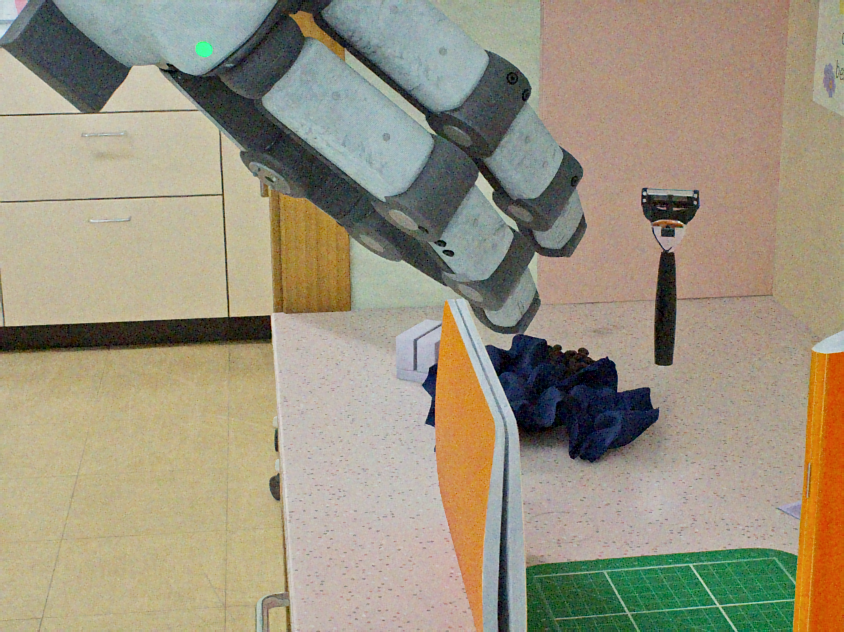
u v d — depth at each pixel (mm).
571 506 973
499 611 782
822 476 604
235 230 3863
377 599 858
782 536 930
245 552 2840
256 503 3045
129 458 3269
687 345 1272
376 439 1082
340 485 1007
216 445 3333
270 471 3196
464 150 463
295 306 1362
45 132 3740
